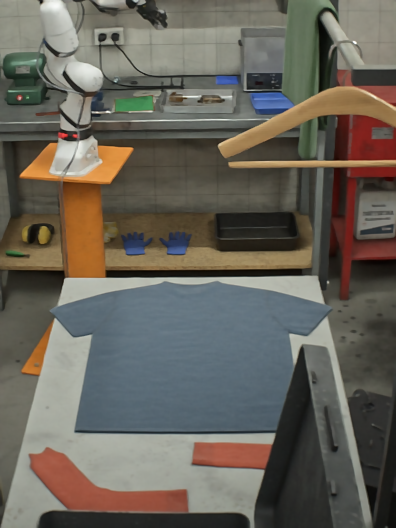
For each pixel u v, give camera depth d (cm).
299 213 437.3
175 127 365.5
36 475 191.9
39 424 209.2
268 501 162.3
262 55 386.2
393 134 370.4
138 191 444.6
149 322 249.7
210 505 181.0
